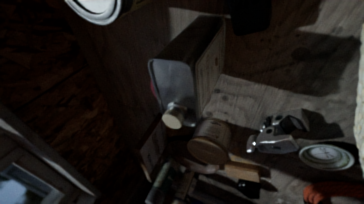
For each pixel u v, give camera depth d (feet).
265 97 1.237
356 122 1.024
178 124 0.799
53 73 1.516
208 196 2.880
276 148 1.171
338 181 1.507
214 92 1.390
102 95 2.118
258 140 1.238
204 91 0.868
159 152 2.044
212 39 0.842
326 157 1.360
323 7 0.798
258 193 1.969
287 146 1.113
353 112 1.070
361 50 0.824
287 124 1.220
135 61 1.495
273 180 1.919
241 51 1.079
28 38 1.294
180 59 0.657
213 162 1.602
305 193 1.740
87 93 1.903
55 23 1.427
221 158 1.500
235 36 1.031
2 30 1.163
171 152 2.274
